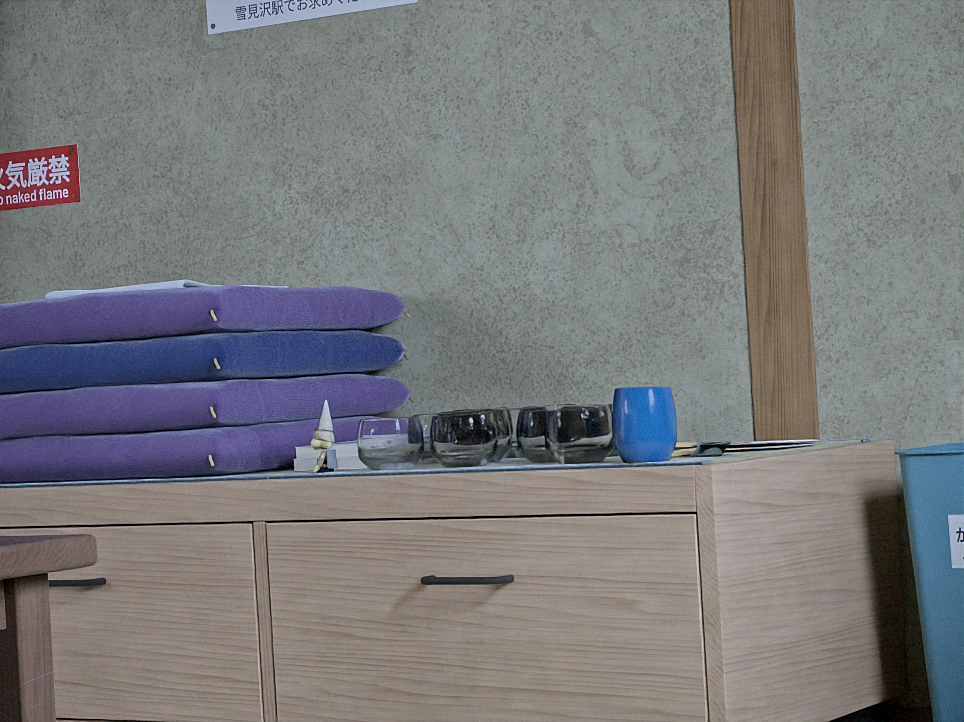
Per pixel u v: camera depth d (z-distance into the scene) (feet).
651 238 12.161
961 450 10.555
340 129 13.139
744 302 11.902
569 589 10.317
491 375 12.680
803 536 10.634
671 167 12.090
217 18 13.548
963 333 11.316
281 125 13.345
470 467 10.873
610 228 12.282
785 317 11.767
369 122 13.037
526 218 12.540
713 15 11.944
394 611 10.793
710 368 12.010
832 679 10.805
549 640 10.376
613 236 12.275
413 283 12.920
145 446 11.666
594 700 10.269
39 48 14.249
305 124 13.260
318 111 13.212
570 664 10.325
